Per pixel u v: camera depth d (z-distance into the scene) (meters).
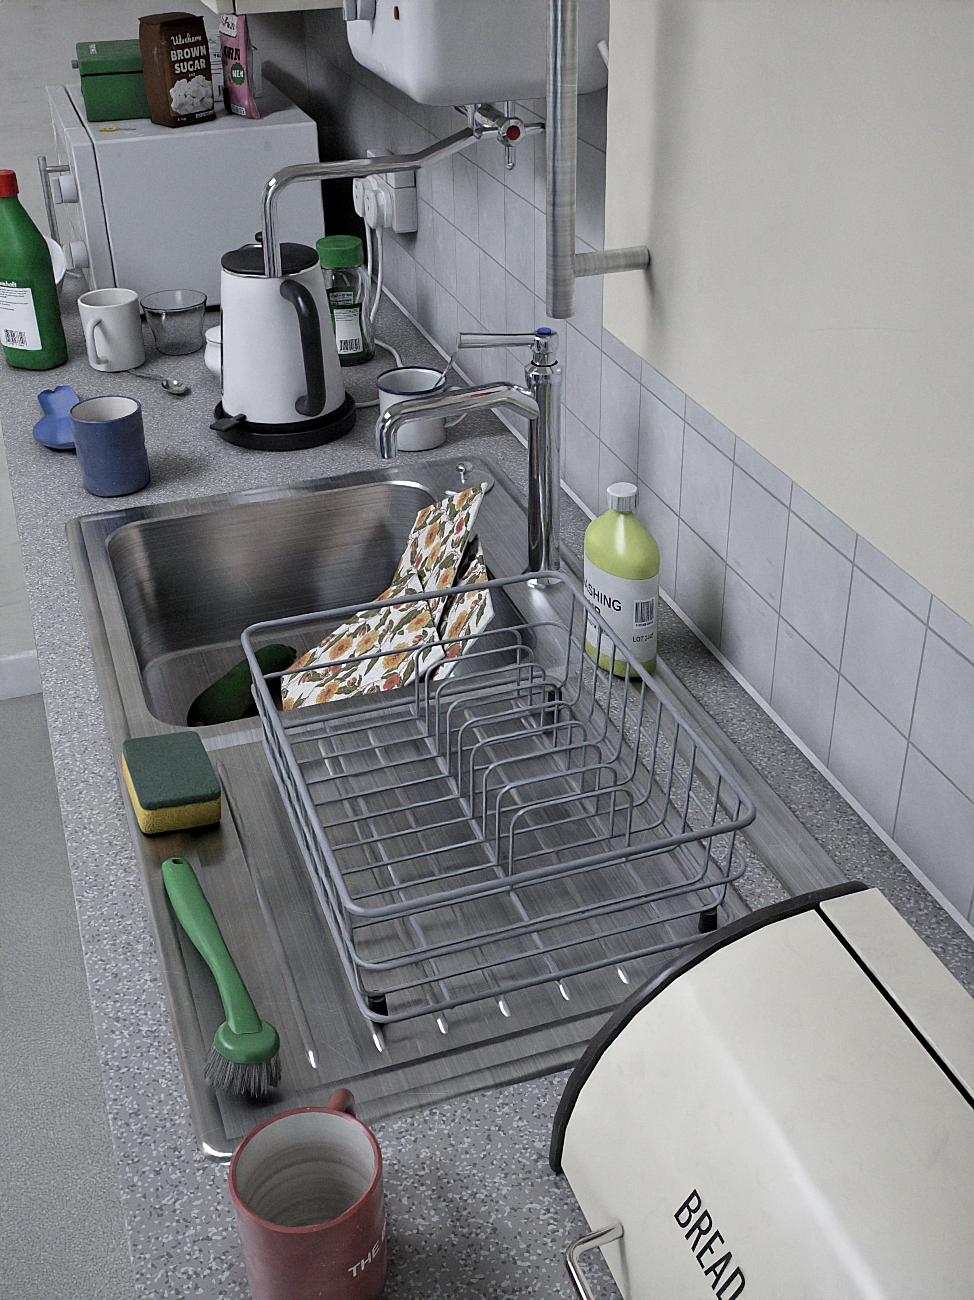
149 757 1.206
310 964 1.054
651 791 1.222
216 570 1.707
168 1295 0.826
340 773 1.250
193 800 1.168
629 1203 0.798
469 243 1.885
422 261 2.109
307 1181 0.842
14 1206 1.955
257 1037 0.942
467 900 1.074
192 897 1.078
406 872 1.139
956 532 0.438
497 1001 1.018
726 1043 0.791
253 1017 0.956
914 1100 0.729
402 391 1.844
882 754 1.138
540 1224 0.861
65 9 2.431
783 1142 0.737
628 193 0.615
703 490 1.356
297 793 1.087
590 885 1.122
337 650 1.595
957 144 0.403
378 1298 0.816
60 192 2.147
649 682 1.133
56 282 2.200
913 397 0.446
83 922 1.090
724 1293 0.720
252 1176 0.810
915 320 0.437
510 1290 0.825
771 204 0.505
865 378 0.469
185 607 1.714
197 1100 0.939
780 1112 0.749
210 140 2.130
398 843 1.169
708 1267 0.734
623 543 1.295
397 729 1.304
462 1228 0.860
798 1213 0.710
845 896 0.850
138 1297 0.825
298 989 1.033
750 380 0.543
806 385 0.505
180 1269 0.840
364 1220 0.769
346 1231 0.761
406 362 2.070
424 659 1.459
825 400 0.495
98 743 1.286
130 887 1.122
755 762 1.247
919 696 1.072
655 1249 0.771
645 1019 0.834
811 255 0.486
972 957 1.044
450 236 1.957
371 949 1.066
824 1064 0.758
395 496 1.738
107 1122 2.072
